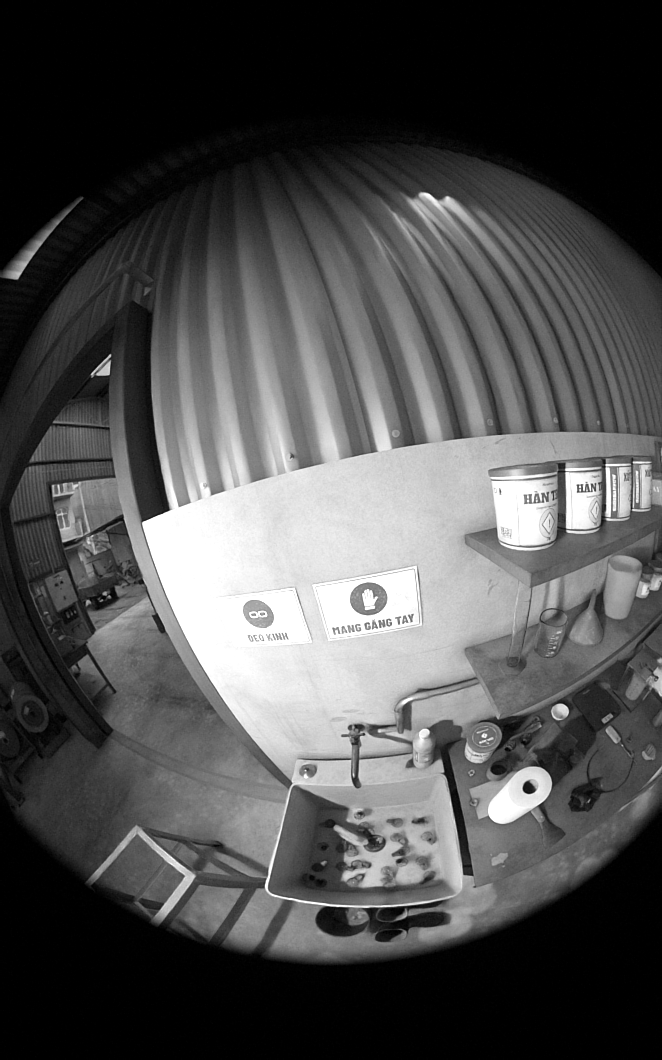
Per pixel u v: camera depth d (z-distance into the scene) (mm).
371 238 318
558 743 377
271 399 484
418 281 375
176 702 1953
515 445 390
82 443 4000
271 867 223
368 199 237
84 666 2473
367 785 540
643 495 221
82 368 434
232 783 1069
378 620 508
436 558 465
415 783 522
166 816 630
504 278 317
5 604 642
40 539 2735
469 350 406
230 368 470
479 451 404
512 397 426
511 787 257
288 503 466
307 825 489
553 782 262
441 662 528
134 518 510
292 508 467
